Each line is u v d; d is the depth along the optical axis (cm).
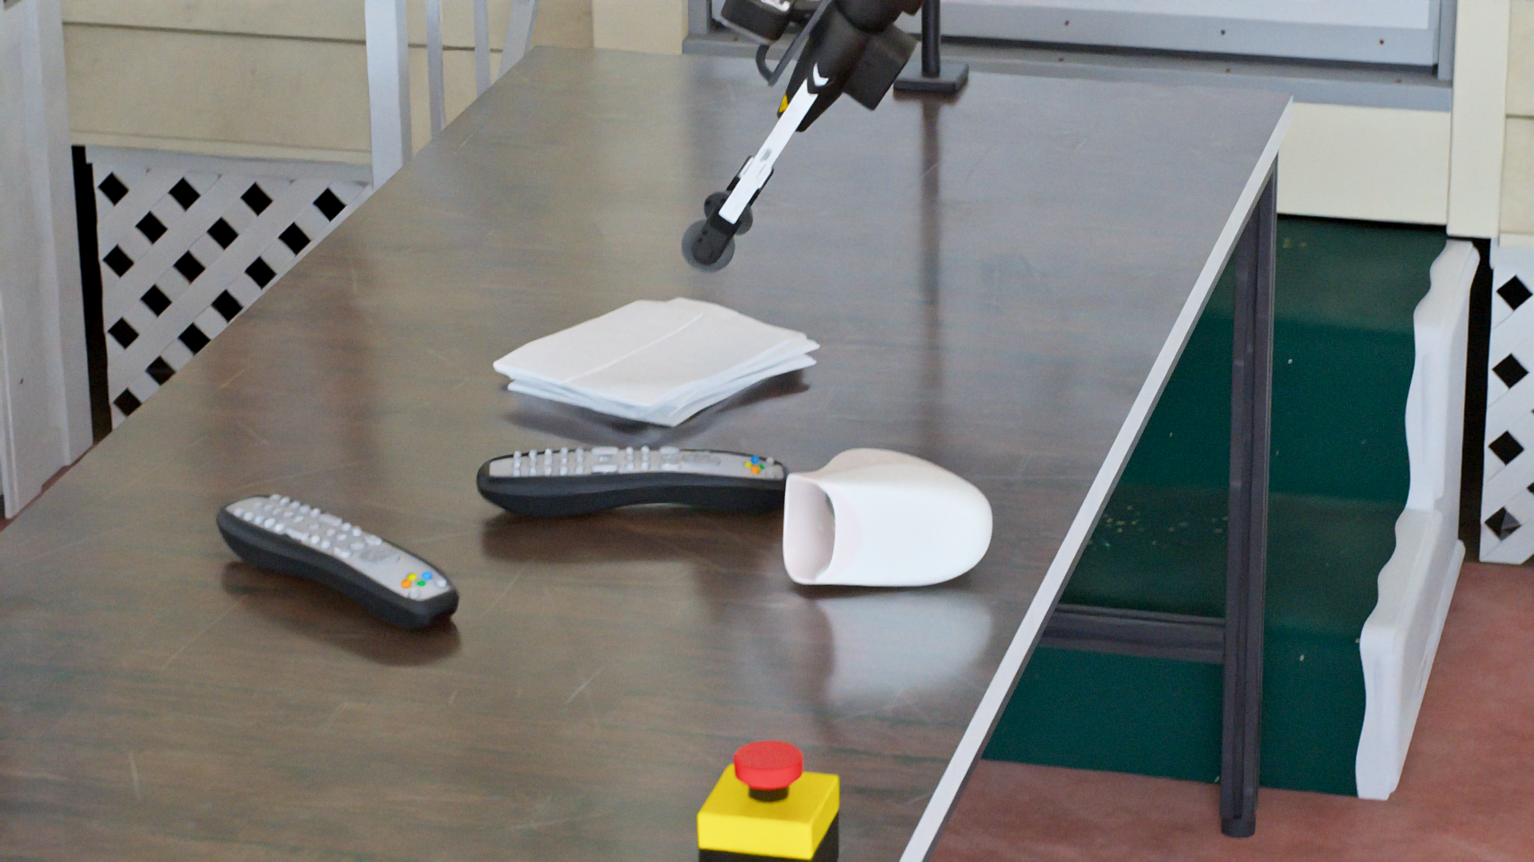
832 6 311.6
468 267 357.2
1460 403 473.5
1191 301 350.2
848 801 264.7
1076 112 395.1
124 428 324.1
